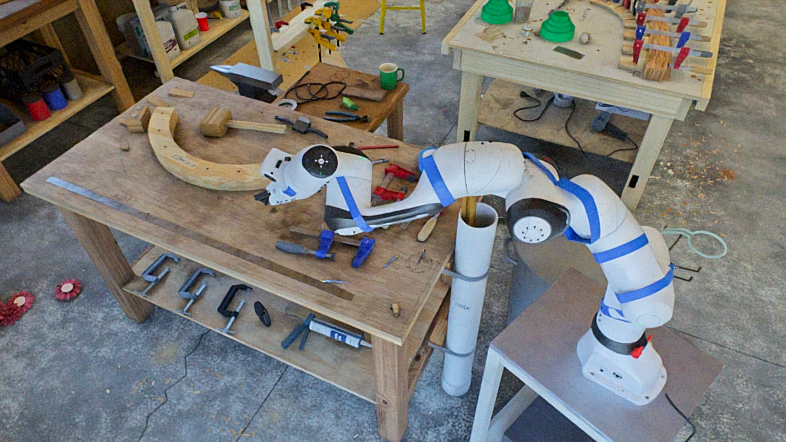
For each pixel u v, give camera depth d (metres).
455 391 2.274
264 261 1.696
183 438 2.191
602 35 2.799
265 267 1.679
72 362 2.437
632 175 2.895
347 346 2.164
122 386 2.352
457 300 1.858
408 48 4.358
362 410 2.261
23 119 3.305
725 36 4.412
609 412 1.352
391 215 1.121
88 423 2.241
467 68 2.864
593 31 2.830
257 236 1.772
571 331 1.515
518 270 2.061
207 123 2.104
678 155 3.383
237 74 2.621
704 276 2.725
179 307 2.306
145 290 2.350
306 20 3.354
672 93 2.445
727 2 4.833
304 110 2.441
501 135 3.550
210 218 1.832
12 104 3.418
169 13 3.915
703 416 2.228
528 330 1.518
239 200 1.891
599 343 1.371
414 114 3.726
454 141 3.512
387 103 2.471
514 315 2.235
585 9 3.006
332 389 2.328
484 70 2.828
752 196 3.120
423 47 4.366
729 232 2.929
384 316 1.549
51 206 3.137
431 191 1.095
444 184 1.086
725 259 2.800
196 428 2.219
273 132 2.162
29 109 3.241
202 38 4.197
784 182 3.198
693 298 2.633
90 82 3.588
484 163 1.060
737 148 3.422
